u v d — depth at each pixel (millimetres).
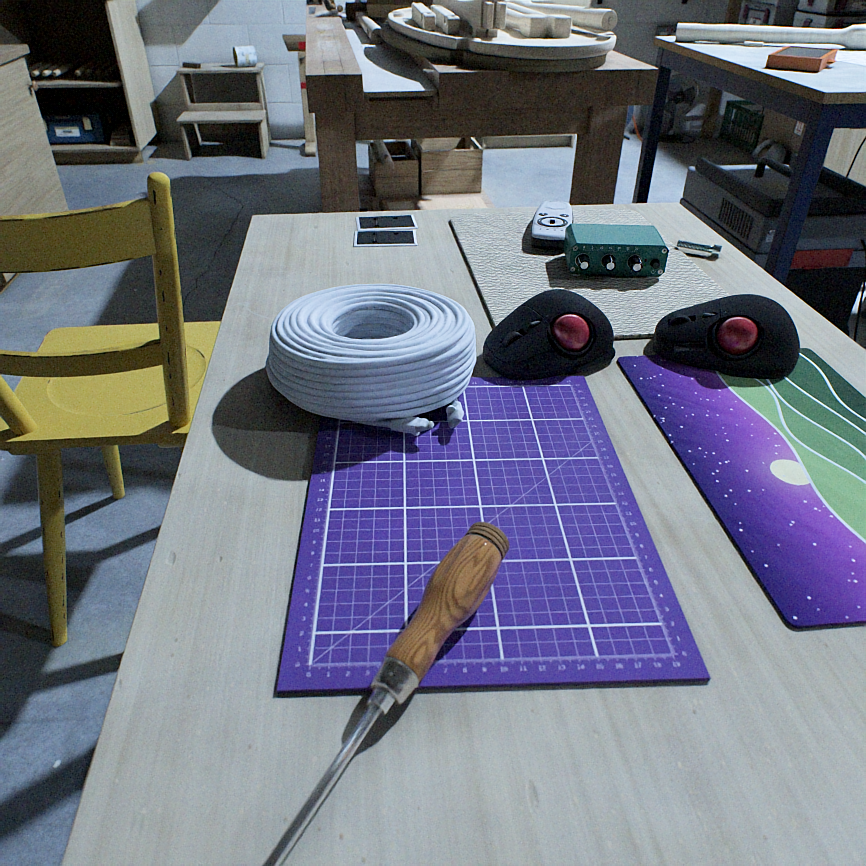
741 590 410
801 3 3750
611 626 385
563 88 1621
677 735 336
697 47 1933
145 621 390
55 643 1357
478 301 731
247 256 829
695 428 540
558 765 323
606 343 617
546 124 1785
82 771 1160
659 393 581
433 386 525
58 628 1347
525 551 431
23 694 1276
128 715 343
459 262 817
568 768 322
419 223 927
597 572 417
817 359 629
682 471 501
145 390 1277
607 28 1757
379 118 1720
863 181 3037
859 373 614
